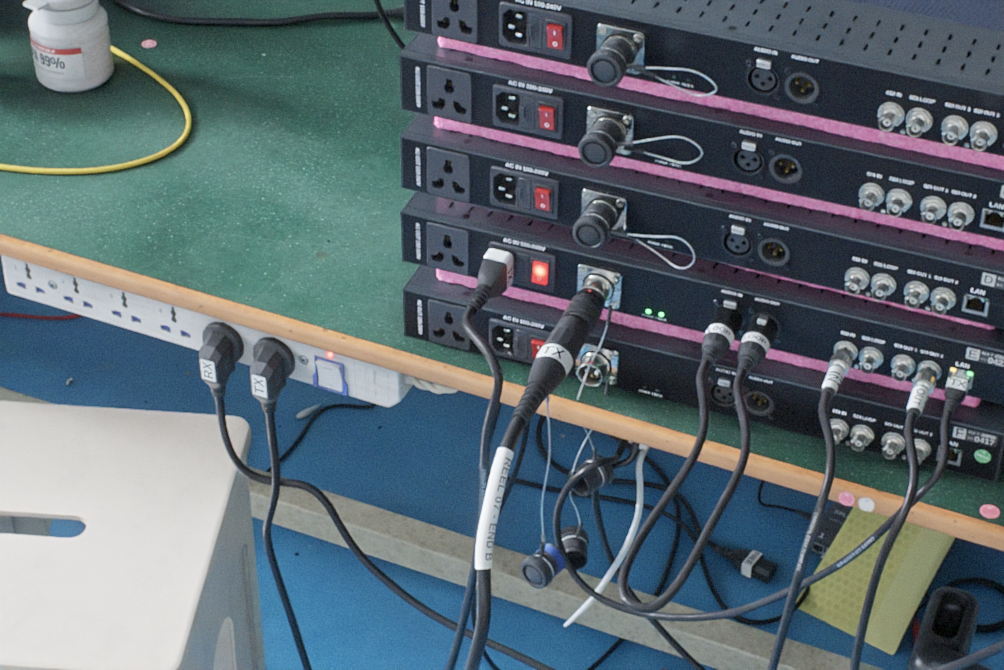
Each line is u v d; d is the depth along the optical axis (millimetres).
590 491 1551
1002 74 1280
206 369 1627
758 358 1411
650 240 1435
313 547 2395
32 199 1707
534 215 1461
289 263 1640
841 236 1374
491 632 2293
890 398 1446
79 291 1679
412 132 1469
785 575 2363
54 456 1845
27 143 1771
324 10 1949
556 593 2178
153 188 1720
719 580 2357
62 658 1658
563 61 1370
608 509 2447
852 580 2313
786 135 1347
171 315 1649
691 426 1490
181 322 1649
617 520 2432
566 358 1401
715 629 2135
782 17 1333
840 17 1333
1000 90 1266
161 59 1879
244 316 1594
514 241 1483
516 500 2458
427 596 2335
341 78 1855
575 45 1360
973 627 1746
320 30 1921
